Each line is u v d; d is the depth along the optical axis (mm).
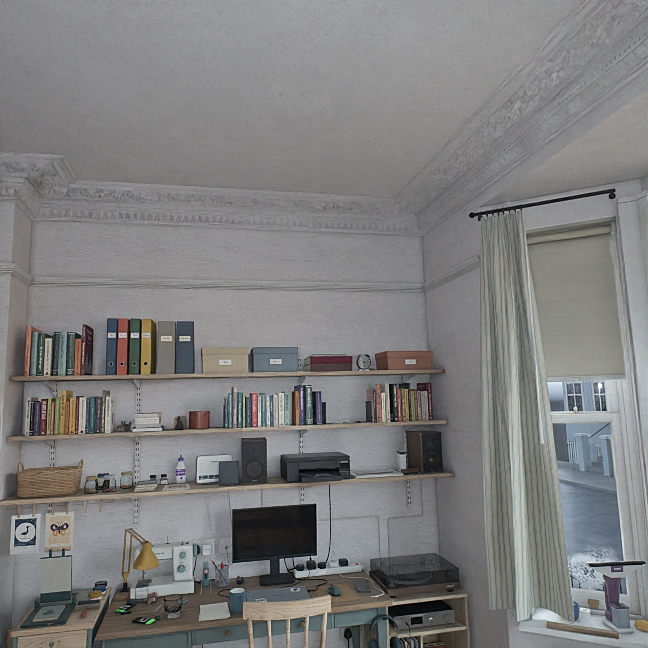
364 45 1903
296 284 3468
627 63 1864
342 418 3427
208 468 3056
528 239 2901
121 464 3107
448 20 1787
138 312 3251
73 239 3231
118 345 2964
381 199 3384
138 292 3268
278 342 3409
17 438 2787
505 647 2683
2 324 2795
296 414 3139
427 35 1859
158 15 1727
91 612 2576
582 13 1762
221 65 1995
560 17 1787
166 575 3074
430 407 3324
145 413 2989
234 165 2854
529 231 2864
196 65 1991
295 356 3180
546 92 2192
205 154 2717
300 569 3103
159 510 3116
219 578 3051
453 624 2999
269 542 3082
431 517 3460
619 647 2433
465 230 3110
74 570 2977
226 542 3159
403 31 1835
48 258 3184
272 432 3320
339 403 3437
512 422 2600
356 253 3611
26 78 2042
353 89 2175
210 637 2543
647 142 2233
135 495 2824
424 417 3293
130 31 1798
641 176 2591
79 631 2442
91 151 2650
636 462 2643
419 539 3422
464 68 2054
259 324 3400
